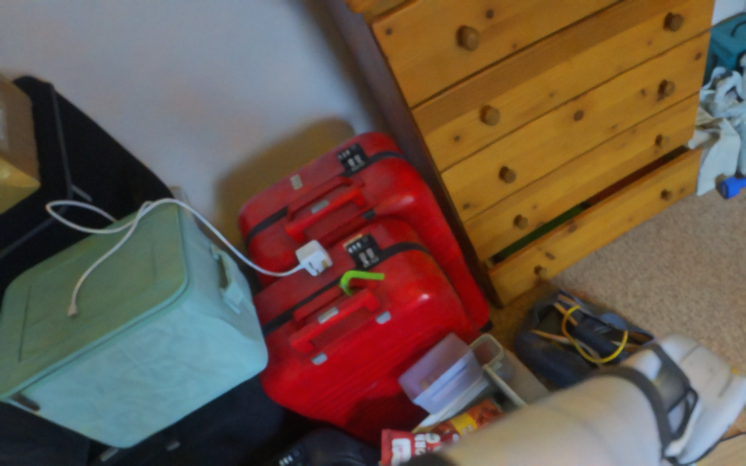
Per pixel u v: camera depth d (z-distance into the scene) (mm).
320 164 906
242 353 677
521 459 182
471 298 1269
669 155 1467
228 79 921
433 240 1016
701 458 457
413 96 786
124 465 744
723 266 1515
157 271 586
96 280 595
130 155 862
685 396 354
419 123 836
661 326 1469
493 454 181
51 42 706
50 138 644
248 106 987
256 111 1006
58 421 575
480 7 722
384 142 923
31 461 613
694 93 1197
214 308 618
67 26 703
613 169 1268
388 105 960
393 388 991
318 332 744
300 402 845
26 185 567
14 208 581
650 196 1399
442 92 816
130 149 913
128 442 663
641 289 1512
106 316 553
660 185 1380
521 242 1372
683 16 960
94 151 738
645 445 237
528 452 185
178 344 604
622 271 1536
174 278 573
